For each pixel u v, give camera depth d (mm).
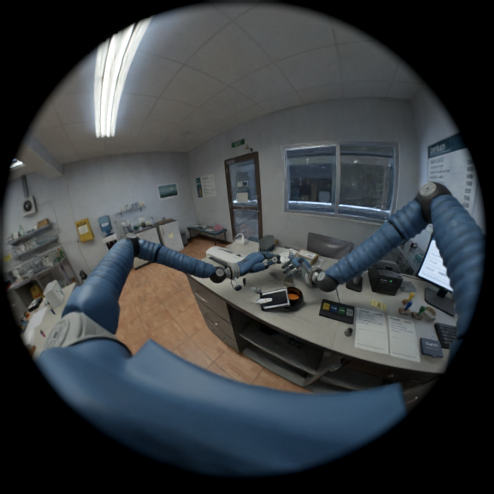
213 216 3531
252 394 86
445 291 223
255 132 1982
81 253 1733
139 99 810
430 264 311
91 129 841
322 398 68
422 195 149
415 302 329
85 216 1733
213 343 1132
